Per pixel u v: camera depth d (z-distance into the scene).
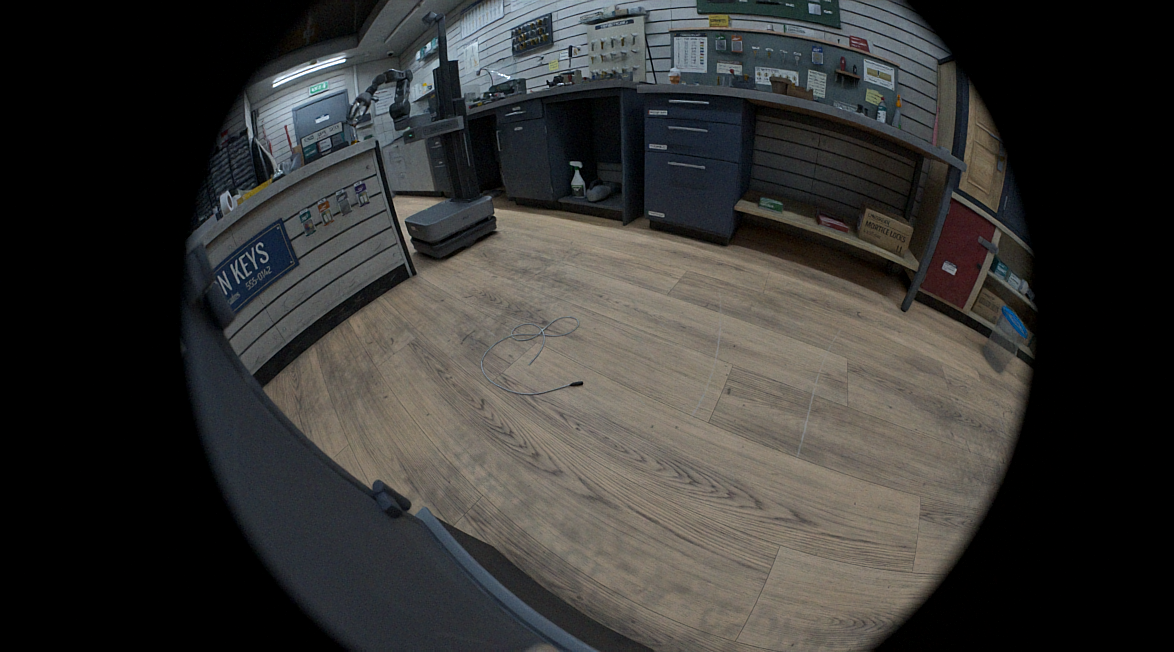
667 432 0.726
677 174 1.452
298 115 1.862
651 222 1.776
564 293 1.254
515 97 1.650
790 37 0.915
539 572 0.448
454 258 1.610
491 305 1.207
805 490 0.539
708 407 0.778
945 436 0.496
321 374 0.862
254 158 1.273
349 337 1.056
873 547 0.355
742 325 1.046
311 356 0.944
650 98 1.276
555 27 1.688
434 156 2.563
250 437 0.066
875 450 0.566
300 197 0.772
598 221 1.924
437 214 1.563
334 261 1.036
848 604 0.266
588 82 1.423
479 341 1.029
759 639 0.277
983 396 0.524
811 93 0.860
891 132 0.690
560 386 0.863
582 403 0.813
